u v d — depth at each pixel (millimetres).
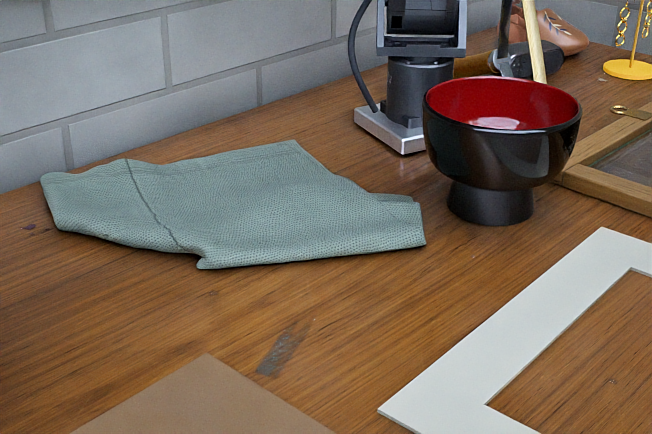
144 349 522
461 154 620
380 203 669
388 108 807
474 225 665
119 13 742
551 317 552
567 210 688
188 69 818
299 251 607
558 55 968
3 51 678
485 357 514
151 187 699
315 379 498
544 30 1028
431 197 707
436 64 770
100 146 775
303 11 904
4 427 461
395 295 577
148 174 716
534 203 699
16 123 707
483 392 486
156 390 484
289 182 709
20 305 563
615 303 571
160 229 618
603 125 849
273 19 876
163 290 580
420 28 777
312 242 616
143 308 561
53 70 715
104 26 736
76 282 588
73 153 756
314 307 564
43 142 731
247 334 537
